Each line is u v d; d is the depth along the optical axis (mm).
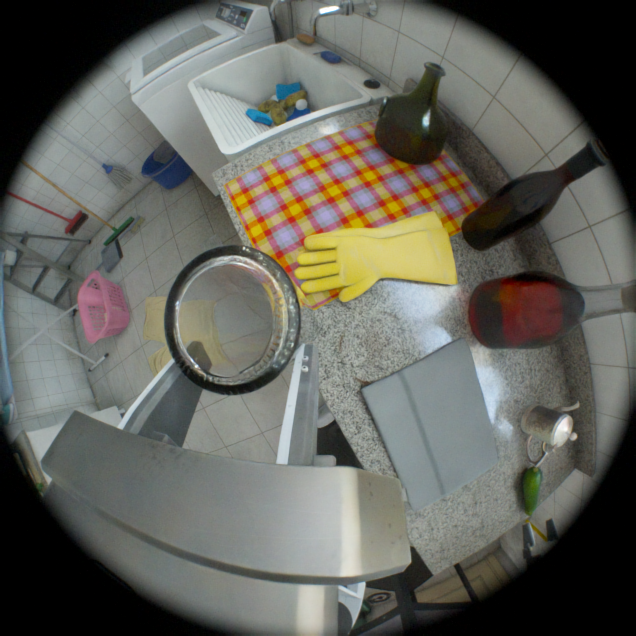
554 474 303
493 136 281
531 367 341
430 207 380
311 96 634
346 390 368
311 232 391
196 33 499
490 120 261
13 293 810
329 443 1041
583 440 272
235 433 1244
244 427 1243
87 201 1143
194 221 1370
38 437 532
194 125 765
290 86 623
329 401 368
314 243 373
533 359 341
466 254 369
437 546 318
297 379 79
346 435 361
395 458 344
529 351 344
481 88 224
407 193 385
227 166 419
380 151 396
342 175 397
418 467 339
